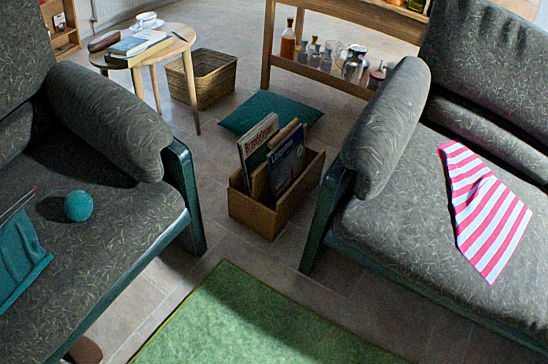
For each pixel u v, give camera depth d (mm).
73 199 607
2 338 419
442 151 926
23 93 697
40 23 658
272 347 868
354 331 928
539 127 770
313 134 1574
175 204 742
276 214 1024
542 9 1800
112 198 710
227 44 2277
